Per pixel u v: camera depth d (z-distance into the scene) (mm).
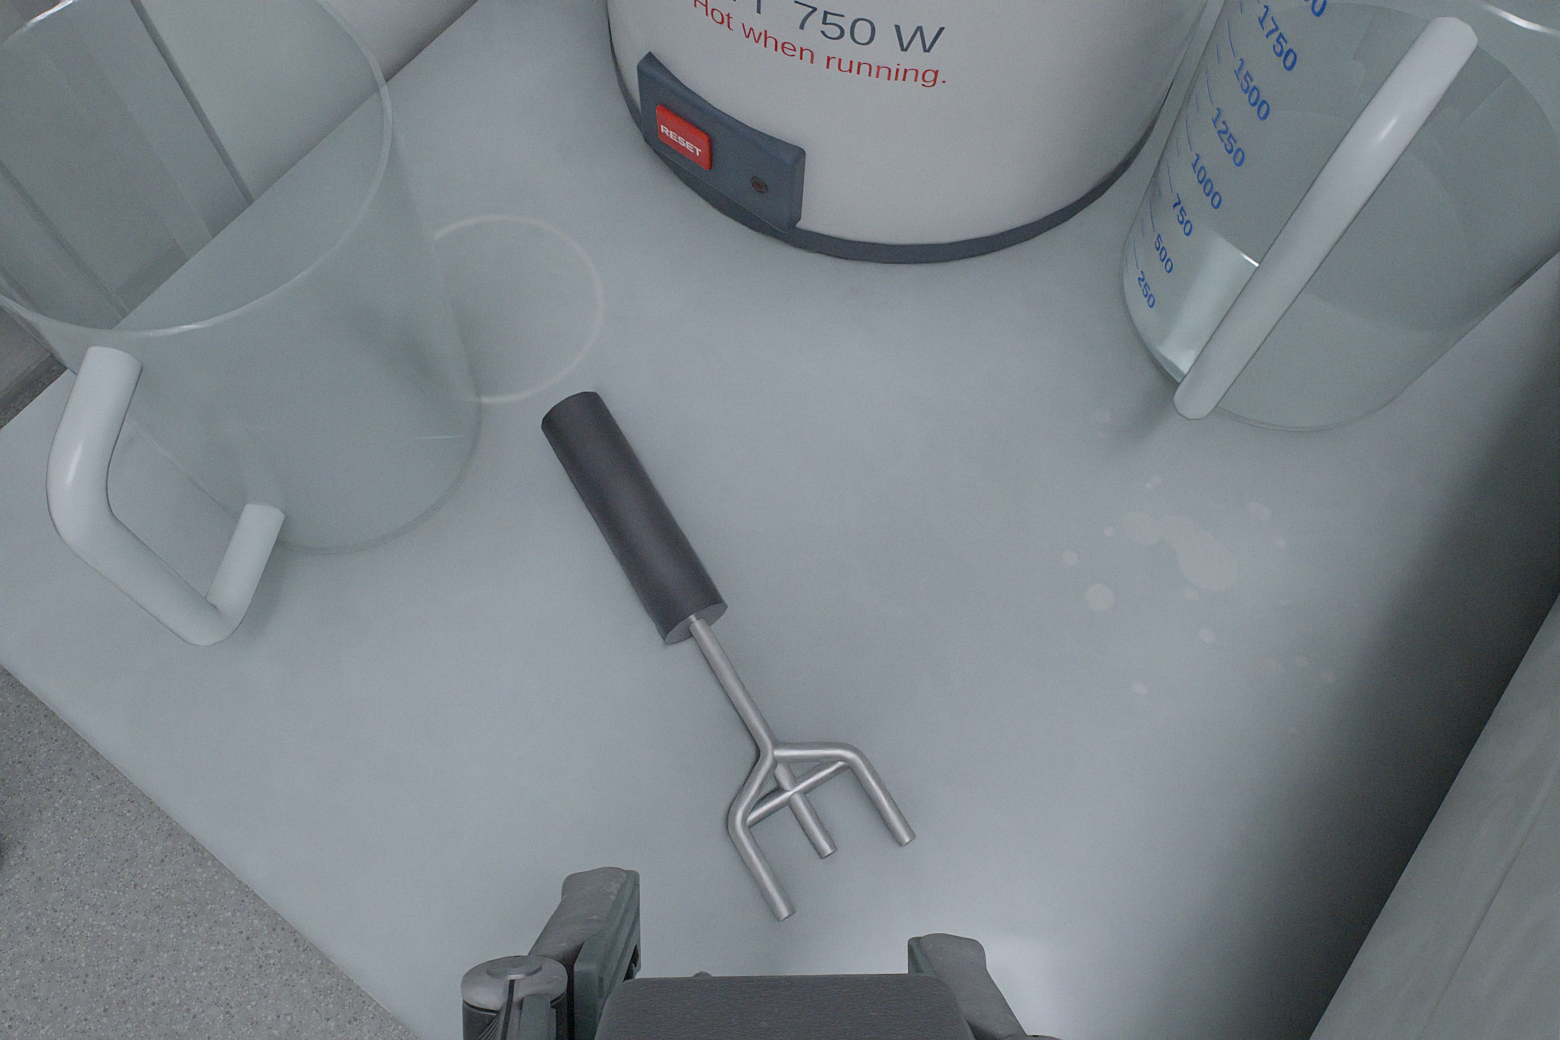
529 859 419
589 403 456
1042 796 429
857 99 421
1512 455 479
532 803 426
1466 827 377
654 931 411
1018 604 454
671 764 431
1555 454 480
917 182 456
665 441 476
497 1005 180
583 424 451
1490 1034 289
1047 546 463
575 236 509
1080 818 427
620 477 444
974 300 501
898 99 418
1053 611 453
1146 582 458
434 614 449
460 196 515
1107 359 492
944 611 453
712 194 504
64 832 1296
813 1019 109
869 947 410
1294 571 461
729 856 420
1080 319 498
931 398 484
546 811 425
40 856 1286
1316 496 472
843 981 118
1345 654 449
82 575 453
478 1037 179
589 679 442
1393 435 482
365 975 406
